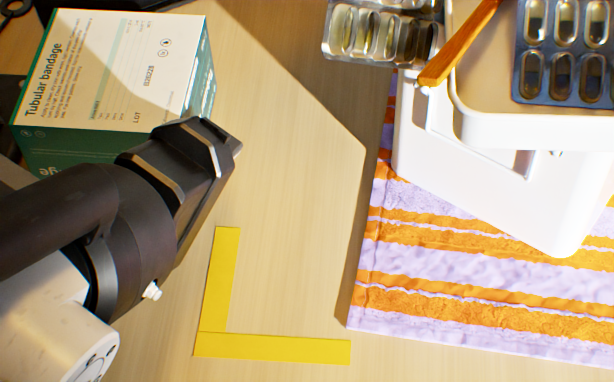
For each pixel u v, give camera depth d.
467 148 0.626
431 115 0.628
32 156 0.676
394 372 0.613
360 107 0.759
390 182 0.705
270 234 0.684
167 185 0.532
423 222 0.681
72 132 0.647
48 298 0.412
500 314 0.632
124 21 0.708
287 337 0.631
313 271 0.663
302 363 0.619
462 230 0.676
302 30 0.817
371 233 0.677
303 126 0.748
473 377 0.609
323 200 0.702
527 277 0.650
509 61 0.538
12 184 0.503
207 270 0.666
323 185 0.710
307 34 0.814
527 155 0.595
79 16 0.713
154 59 0.682
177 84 0.665
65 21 0.710
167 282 0.661
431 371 0.613
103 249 0.458
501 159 0.615
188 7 0.840
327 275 0.661
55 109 0.654
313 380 0.611
